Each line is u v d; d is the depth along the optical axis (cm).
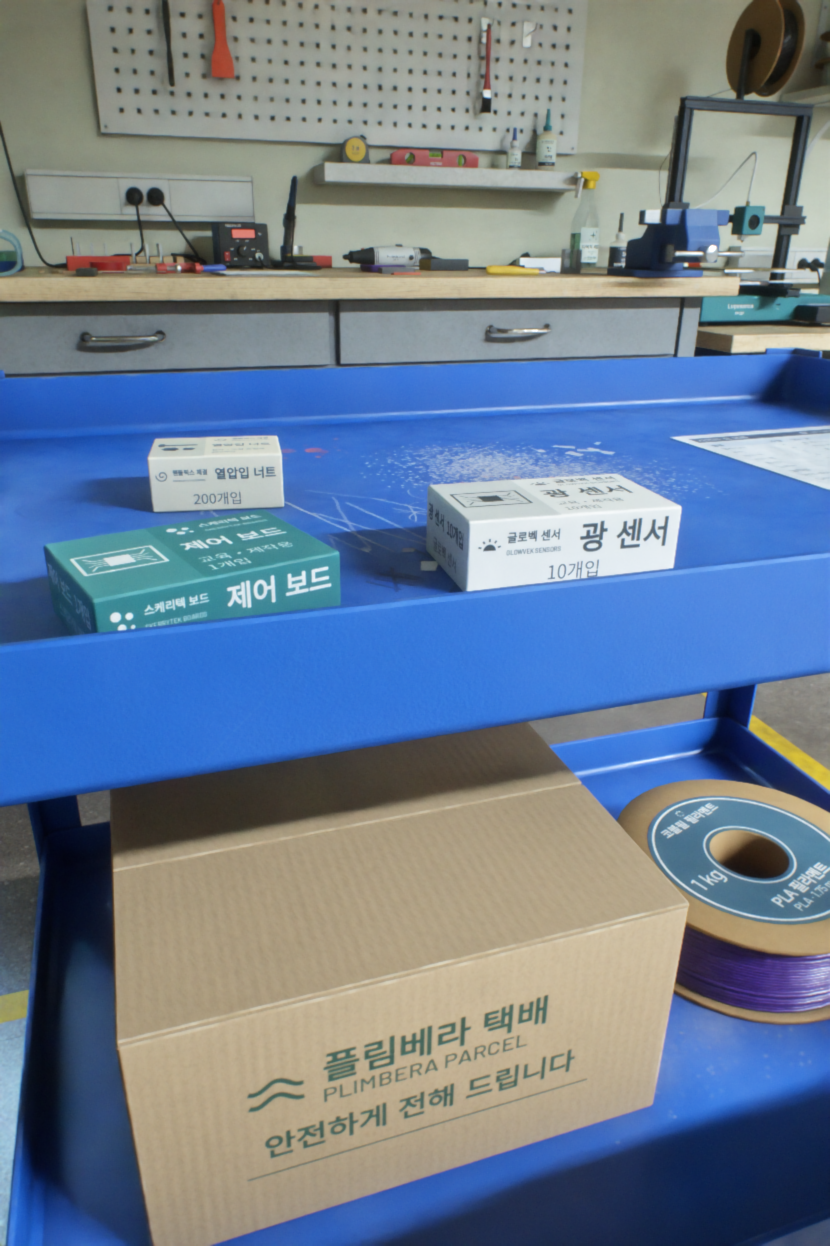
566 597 24.1
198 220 206.1
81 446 56.8
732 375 74.6
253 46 198.5
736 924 58.8
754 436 61.8
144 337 154.0
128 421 60.8
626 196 241.3
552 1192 48.7
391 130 214.3
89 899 69.8
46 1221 46.9
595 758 86.9
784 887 62.3
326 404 64.7
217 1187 44.3
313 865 49.7
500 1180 49.3
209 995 41.0
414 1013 43.8
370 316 168.9
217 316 160.3
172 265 169.8
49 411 59.0
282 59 201.3
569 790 56.8
